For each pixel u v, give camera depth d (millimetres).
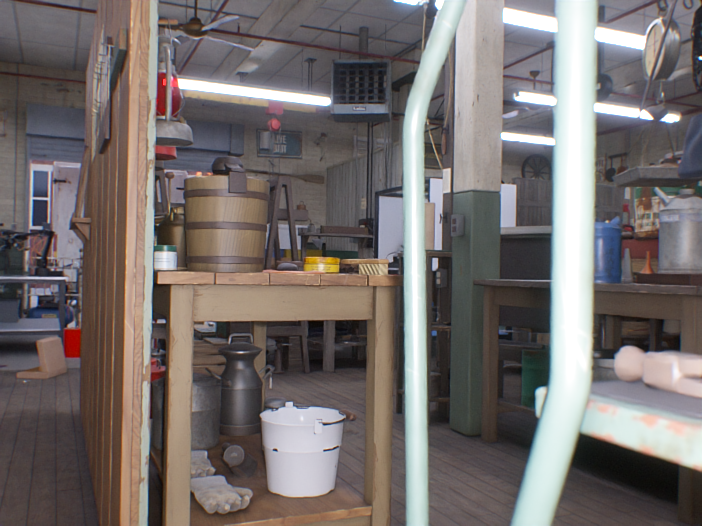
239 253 1696
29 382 4695
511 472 2774
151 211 1496
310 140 10317
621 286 2457
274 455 1835
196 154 9559
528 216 7008
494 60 3425
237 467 2086
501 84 3442
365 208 9101
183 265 2004
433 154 11145
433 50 572
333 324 5435
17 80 8707
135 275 1483
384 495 1780
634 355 471
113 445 1689
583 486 2607
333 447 1852
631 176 2821
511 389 4772
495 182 3426
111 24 2040
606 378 2689
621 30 5517
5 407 3857
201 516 1668
